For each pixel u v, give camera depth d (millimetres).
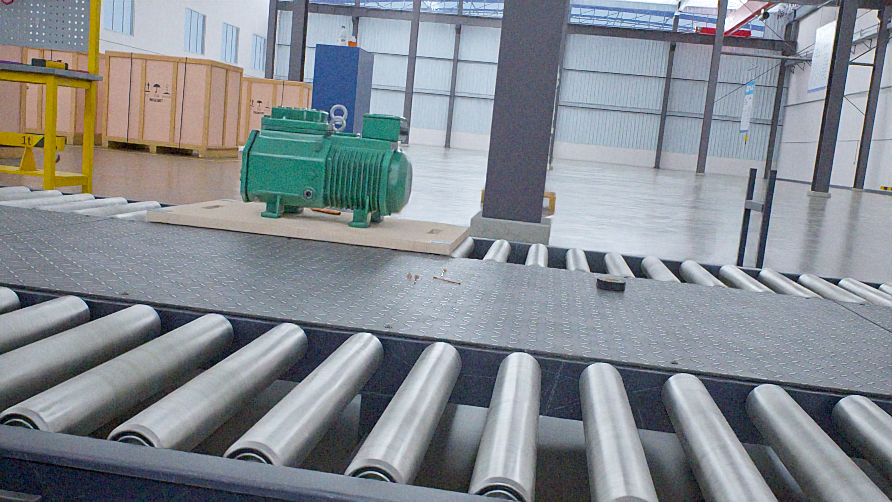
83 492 730
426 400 901
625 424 876
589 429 896
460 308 1401
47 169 4186
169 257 1620
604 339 1272
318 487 667
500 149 4631
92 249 1626
